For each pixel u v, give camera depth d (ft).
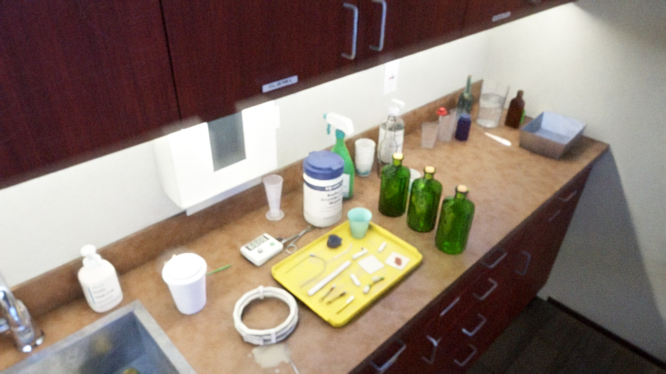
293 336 3.345
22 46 1.792
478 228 4.446
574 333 7.061
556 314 7.367
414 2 3.364
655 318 6.387
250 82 2.630
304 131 4.706
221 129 3.691
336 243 4.097
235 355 3.201
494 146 5.850
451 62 6.156
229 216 4.395
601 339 6.979
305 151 4.845
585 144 5.952
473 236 4.343
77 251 3.497
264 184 4.548
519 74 6.506
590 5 5.550
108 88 2.088
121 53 2.064
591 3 5.534
